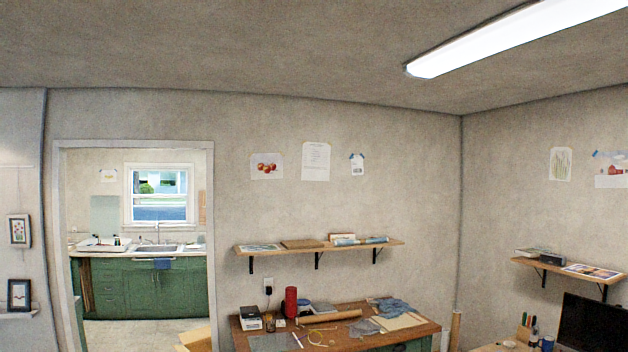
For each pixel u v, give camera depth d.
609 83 1.520
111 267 3.621
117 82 1.794
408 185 2.658
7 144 1.622
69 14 0.914
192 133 2.090
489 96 2.111
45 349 1.701
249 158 2.223
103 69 1.534
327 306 2.328
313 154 2.377
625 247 1.494
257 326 1.961
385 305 2.413
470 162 2.748
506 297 2.324
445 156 2.786
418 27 1.165
